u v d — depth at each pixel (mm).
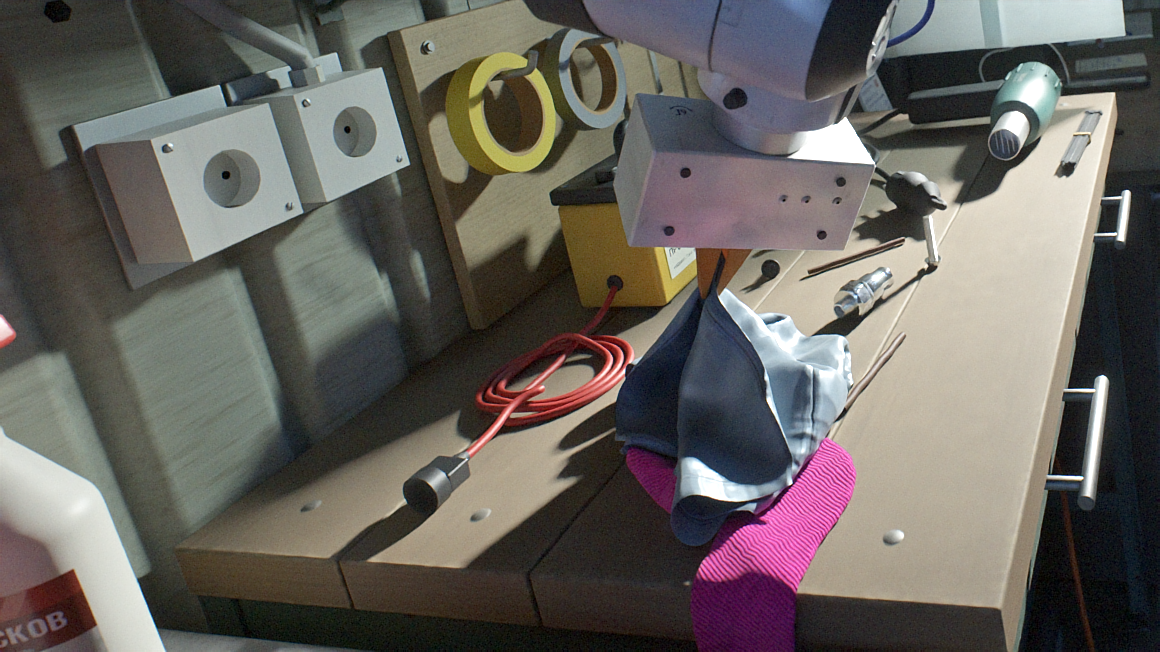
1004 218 943
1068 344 736
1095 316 1490
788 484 552
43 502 463
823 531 529
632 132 564
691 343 655
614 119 1014
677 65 1229
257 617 621
